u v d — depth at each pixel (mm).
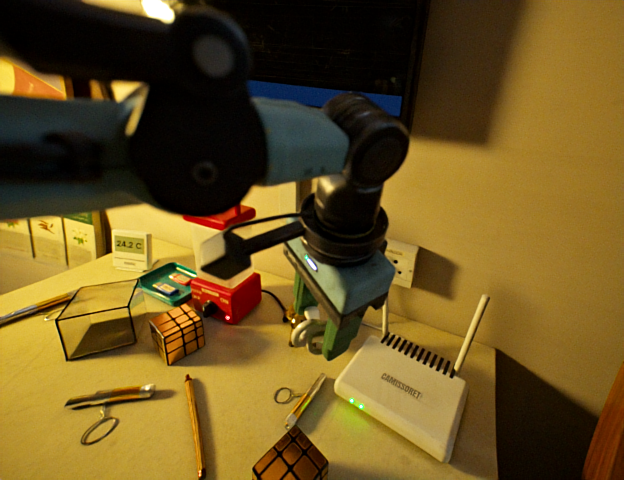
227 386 501
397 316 660
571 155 460
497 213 524
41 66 91
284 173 171
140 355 546
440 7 459
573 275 514
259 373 523
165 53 98
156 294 655
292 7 473
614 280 496
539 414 623
